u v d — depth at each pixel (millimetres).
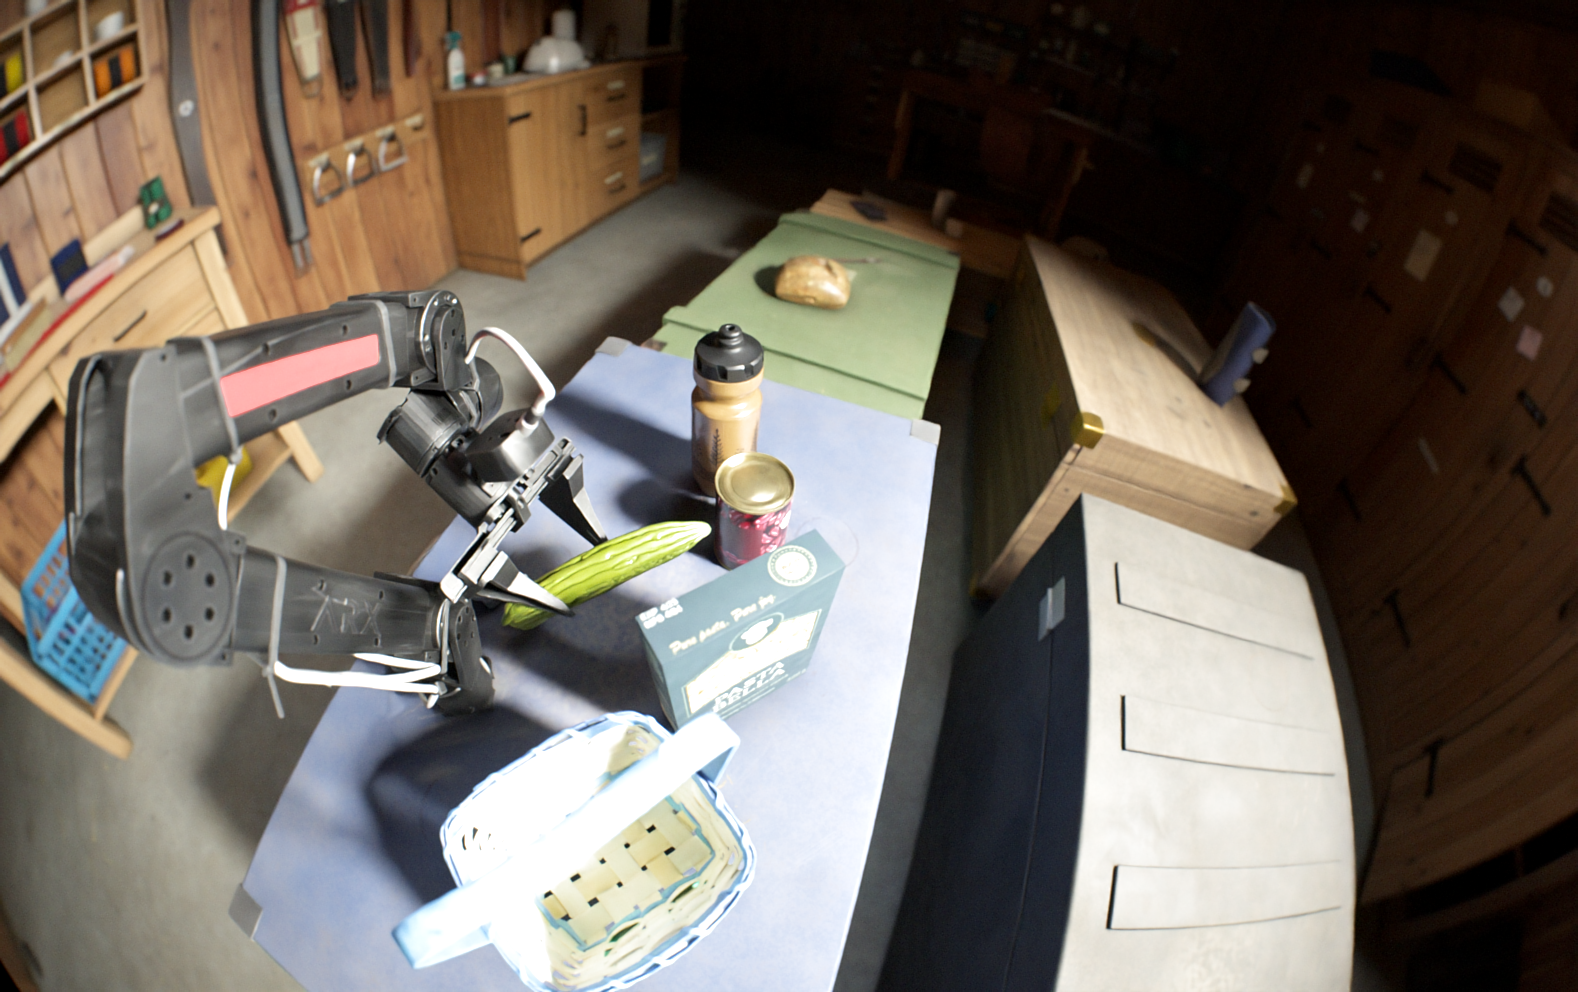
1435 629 856
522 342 1752
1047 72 3621
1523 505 576
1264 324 790
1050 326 1052
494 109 1507
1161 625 590
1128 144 3349
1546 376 492
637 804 193
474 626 363
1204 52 2923
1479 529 755
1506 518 643
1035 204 4060
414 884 269
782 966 294
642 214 2678
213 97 615
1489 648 604
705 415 516
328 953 189
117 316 424
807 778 412
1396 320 1249
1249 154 3146
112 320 412
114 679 439
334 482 1193
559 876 309
